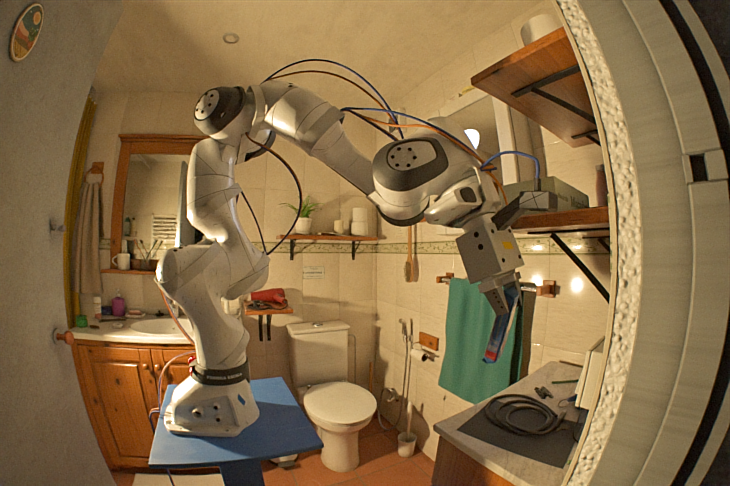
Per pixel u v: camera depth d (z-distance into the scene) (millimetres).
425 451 1306
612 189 167
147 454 856
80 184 1076
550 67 362
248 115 491
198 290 440
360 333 1869
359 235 1751
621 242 162
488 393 895
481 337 969
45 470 185
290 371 1585
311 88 1550
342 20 970
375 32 1050
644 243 111
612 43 108
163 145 1336
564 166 747
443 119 407
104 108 1161
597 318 625
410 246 1502
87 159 1130
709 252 65
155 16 739
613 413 141
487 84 462
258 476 480
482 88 480
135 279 1274
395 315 1703
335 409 1194
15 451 131
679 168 85
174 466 307
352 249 1859
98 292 1090
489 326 953
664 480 51
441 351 1296
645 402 92
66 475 243
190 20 832
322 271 1768
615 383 148
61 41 280
